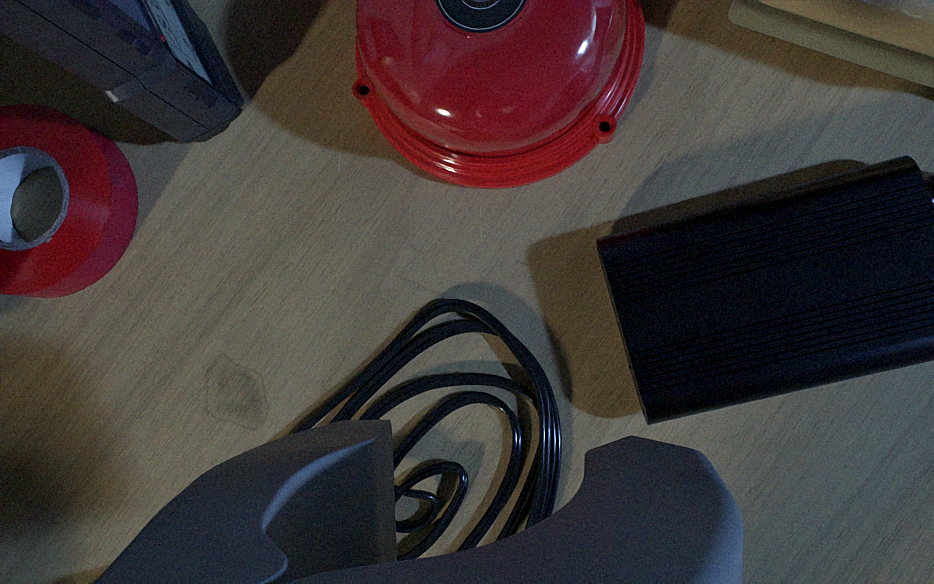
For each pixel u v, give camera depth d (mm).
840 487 290
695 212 293
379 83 285
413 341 313
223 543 109
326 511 143
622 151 312
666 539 108
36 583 326
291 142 330
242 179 331
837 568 288
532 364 303
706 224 286
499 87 268
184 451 323
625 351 303
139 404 328
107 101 342
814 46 300
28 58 348
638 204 309
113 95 271
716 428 298
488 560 103
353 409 313
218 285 328
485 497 306
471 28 268
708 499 124
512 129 276
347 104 328
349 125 327
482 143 282
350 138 327
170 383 327
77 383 332
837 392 293
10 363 336
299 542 134
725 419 297
